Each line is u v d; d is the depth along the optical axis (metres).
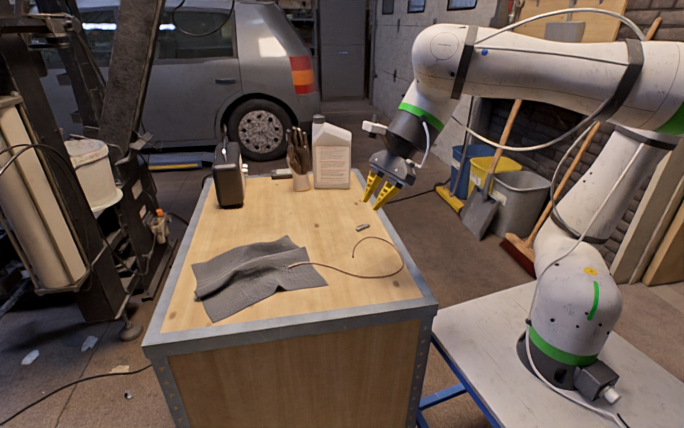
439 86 0.583
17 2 1.310
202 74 2.990
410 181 0.684
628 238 1.738
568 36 1.910
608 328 0.656
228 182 1.088
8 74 0.961
